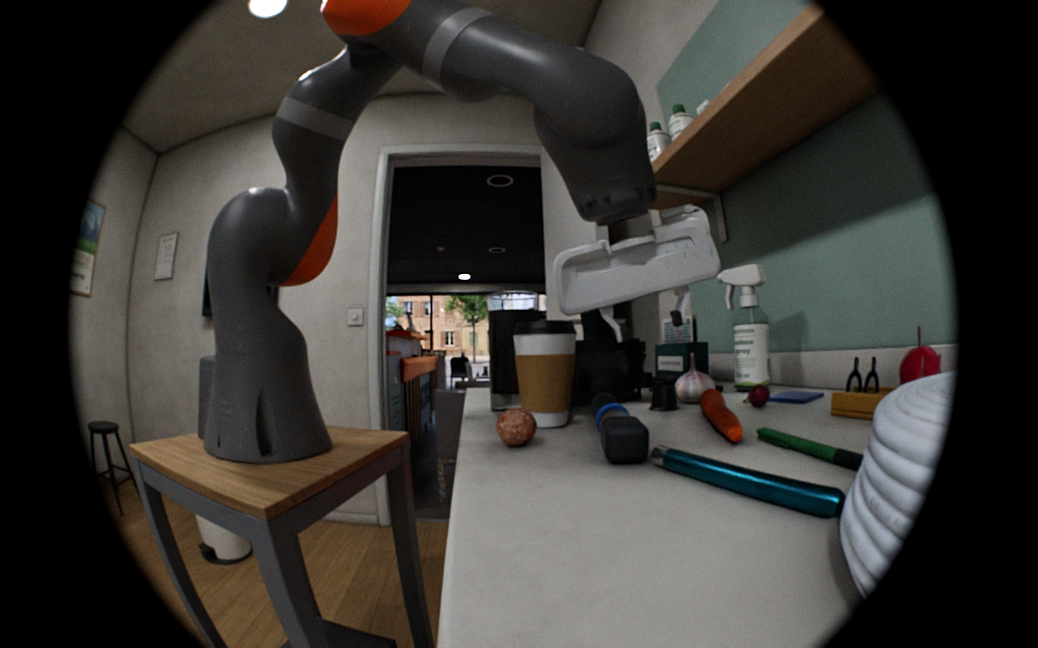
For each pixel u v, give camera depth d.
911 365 0.204
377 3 0.320
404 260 6.130
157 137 1.460
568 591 0.096
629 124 0.321
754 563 0.090
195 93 1.269
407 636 0.874
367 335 1.817
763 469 0.179
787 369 0.527
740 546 0.104
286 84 1.568
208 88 1.293
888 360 0.301
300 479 0.389
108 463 0.894
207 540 0.997
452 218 4.247
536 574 0.108
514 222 4.457
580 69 0.301
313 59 1.427
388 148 1.877
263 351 0.467
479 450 0.281
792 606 0.059
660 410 0.421
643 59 0.967
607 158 0.355
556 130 0.343
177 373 1.649
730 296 0.572
